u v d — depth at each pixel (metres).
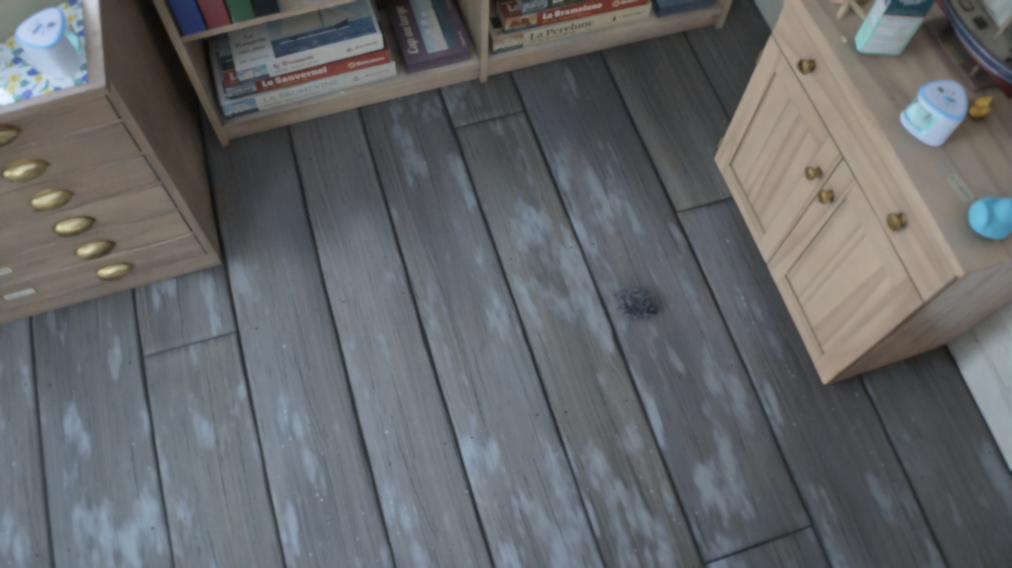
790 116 1.845
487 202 2.311
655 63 2.521
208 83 2.273
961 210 1.430
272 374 2.098
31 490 1.967
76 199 1.757
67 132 1.568
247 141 2.402
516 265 2.227
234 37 2.212
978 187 1.451
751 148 2.071
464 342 2.134
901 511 1.939
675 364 2.106
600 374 2.096
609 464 1.998
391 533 1.930
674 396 2.070
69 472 1.987
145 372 2.105
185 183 1.955
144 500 1.960
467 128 2.418
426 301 2.182
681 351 2.121
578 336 2.140
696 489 1.970
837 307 1.863
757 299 2.183
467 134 2.408
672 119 2.431
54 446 2.015
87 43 1.483
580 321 2.158
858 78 1.556
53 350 2.125
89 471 1.989
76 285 2.063
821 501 1.953
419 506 1.957
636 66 2.516
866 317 1.742
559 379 2.091
